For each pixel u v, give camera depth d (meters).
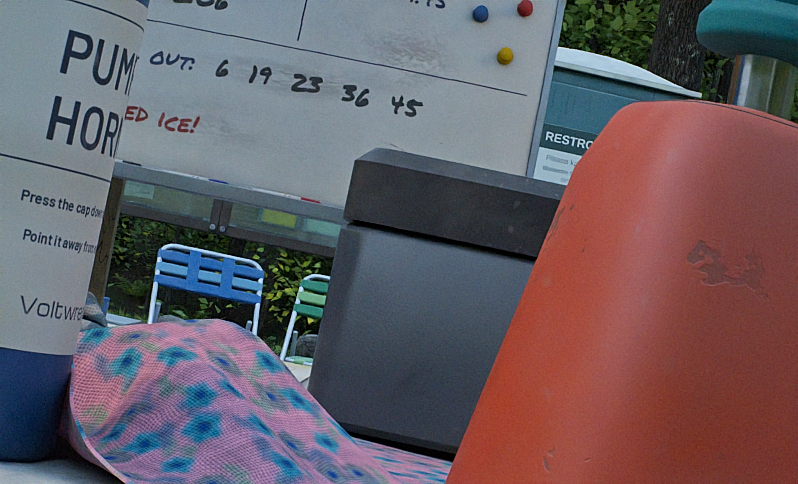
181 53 2.922
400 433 0.552
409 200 0.556
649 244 0.283
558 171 8.084
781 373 0.288
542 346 0.295
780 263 0.289
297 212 2.807
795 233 0.291
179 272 6.768
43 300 0.337
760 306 0.286
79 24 0.334
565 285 0.296
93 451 0.326
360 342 0.554
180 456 0.360
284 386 0.416
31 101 0.330
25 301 0.333
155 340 0.407
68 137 0.336
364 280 0.555
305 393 0.422
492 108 2.937
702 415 0.279
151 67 2.915
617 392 0.278
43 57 0.330
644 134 0.296
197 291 6.760
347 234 0.559
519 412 0.293
